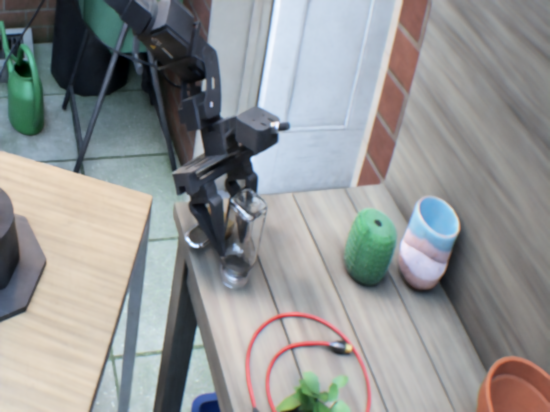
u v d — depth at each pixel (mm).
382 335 785
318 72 2103
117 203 1030
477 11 730
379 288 844
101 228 990
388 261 817
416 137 904
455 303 807
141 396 1746
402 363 751
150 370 1807
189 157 2347
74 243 966
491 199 723
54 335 845
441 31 819
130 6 741
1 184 1058
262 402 721
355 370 748
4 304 868
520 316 663
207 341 874
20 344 833
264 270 872
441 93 830
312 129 2214
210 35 2028
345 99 2175
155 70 2190
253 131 734
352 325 800
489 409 558
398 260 883
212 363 852
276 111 2152
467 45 759
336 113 2202
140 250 1012
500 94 695
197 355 1844
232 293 842
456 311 804
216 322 808
